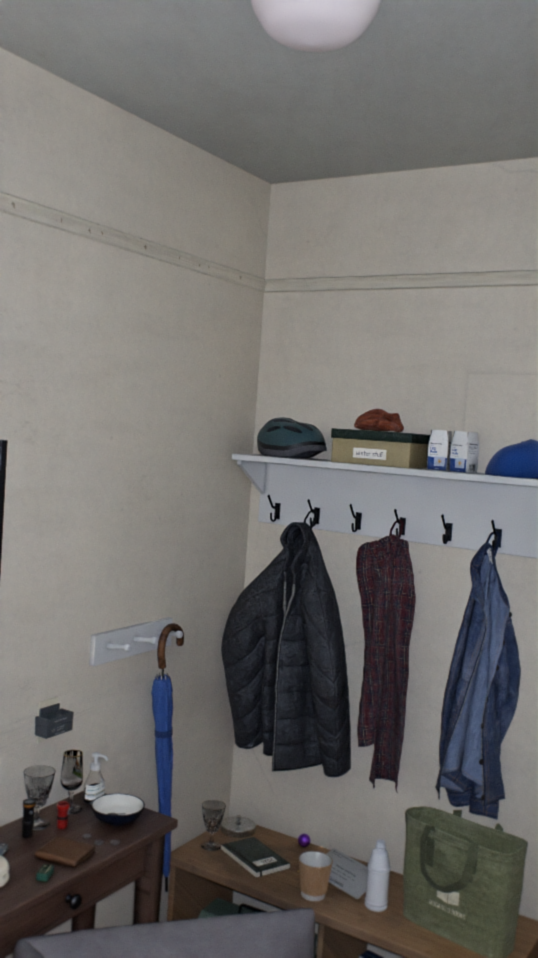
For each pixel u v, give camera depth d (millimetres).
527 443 2576
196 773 3103
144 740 2843
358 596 3020
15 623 2343
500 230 2758
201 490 2989
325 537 3085
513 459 2554
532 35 1899
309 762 3006
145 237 2647
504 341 2754
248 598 3037
